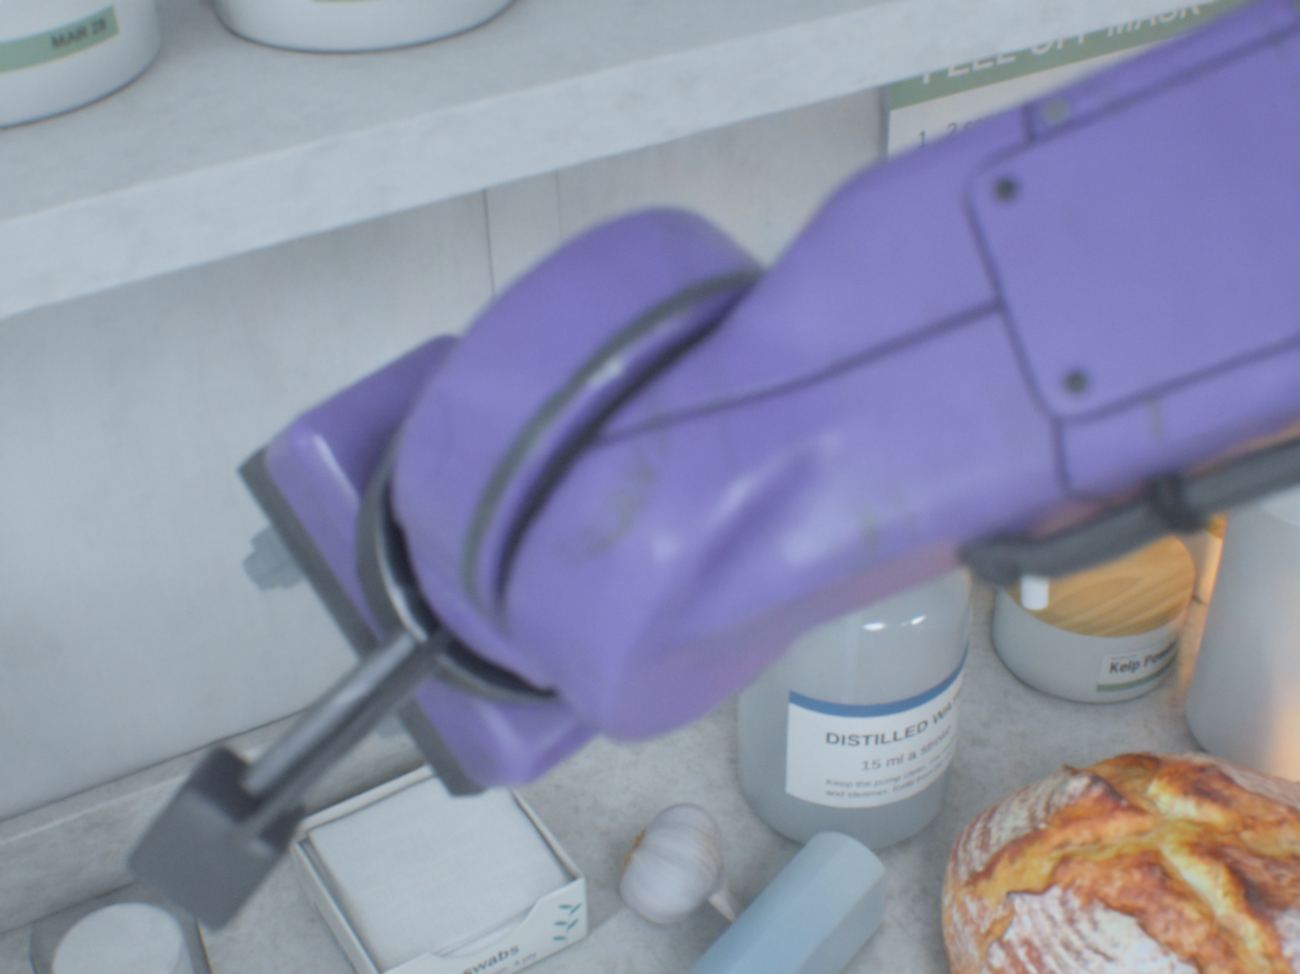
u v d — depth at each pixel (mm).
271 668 864
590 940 838
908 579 292
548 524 272
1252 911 705
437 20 554
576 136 545
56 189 482
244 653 850
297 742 337
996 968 748
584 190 804
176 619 819
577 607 271
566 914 819
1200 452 258
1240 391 242
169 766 855
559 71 538
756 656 313
